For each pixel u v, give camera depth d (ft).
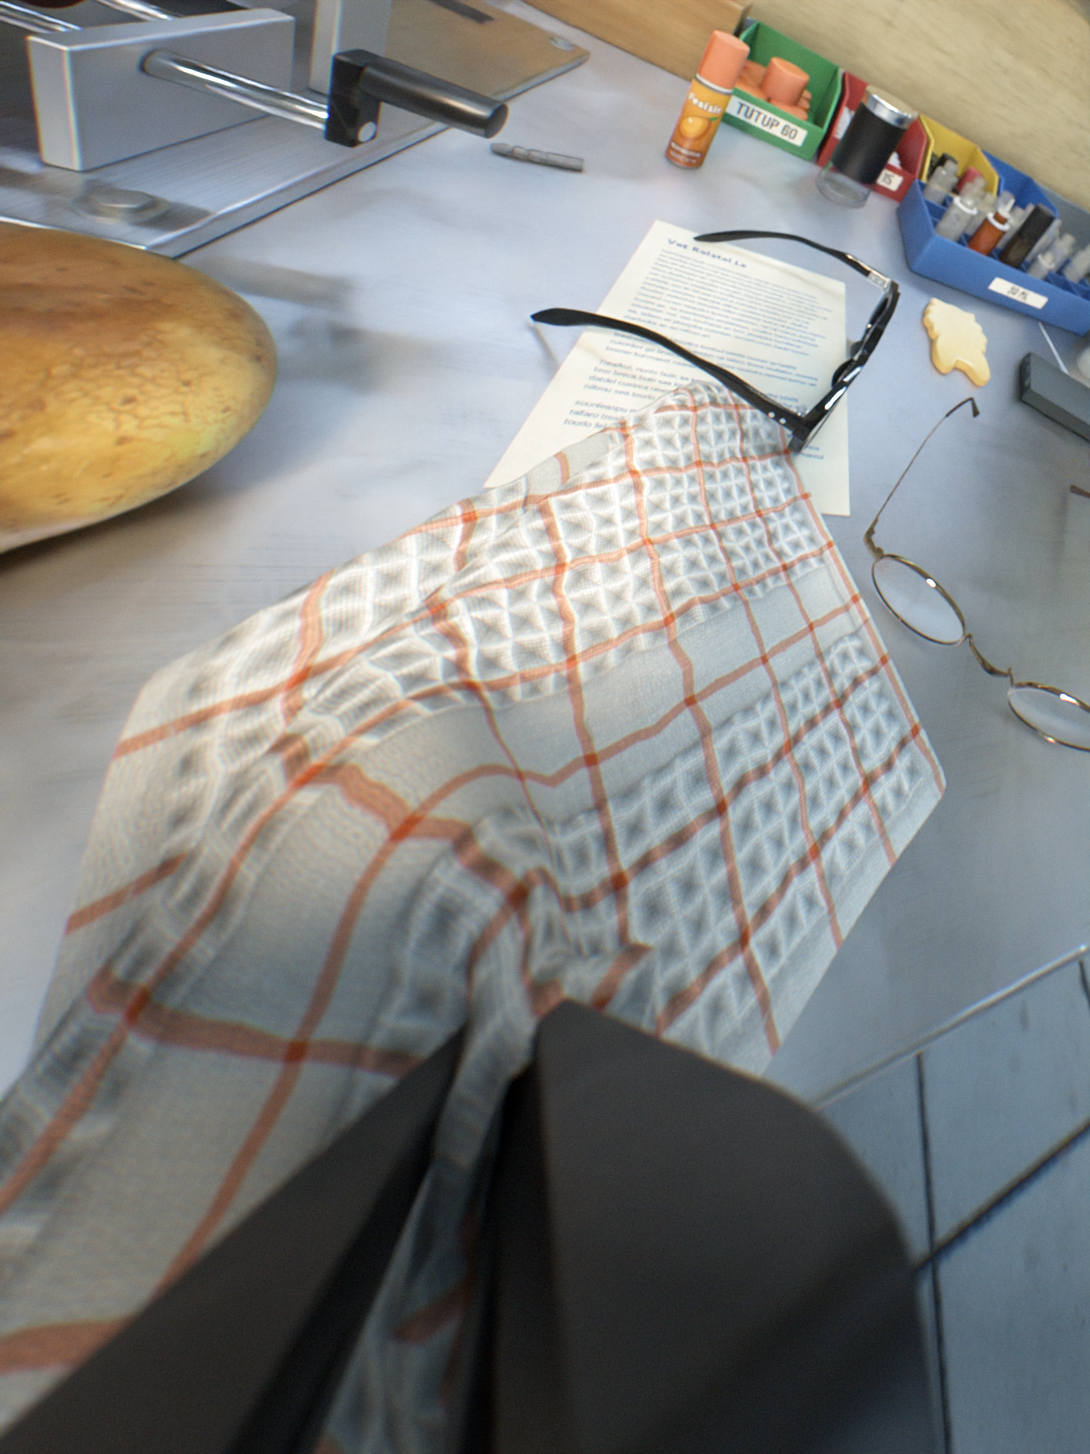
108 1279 0.184
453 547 0.407
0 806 0.270
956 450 0.933
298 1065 0.209
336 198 0.643
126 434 0.304
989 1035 2.107
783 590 0.552
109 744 0.299
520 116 0.985
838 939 0.380
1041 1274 1.749
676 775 0.372
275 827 0.242
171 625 0.341
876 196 1.742
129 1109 0.199
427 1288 0.168
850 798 0.454
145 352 0.317
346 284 0.570
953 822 0.495
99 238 0.362
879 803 0.467
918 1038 0.381
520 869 0.241
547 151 0.948
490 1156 0.195
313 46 0.690
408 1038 0.211
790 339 0.912
